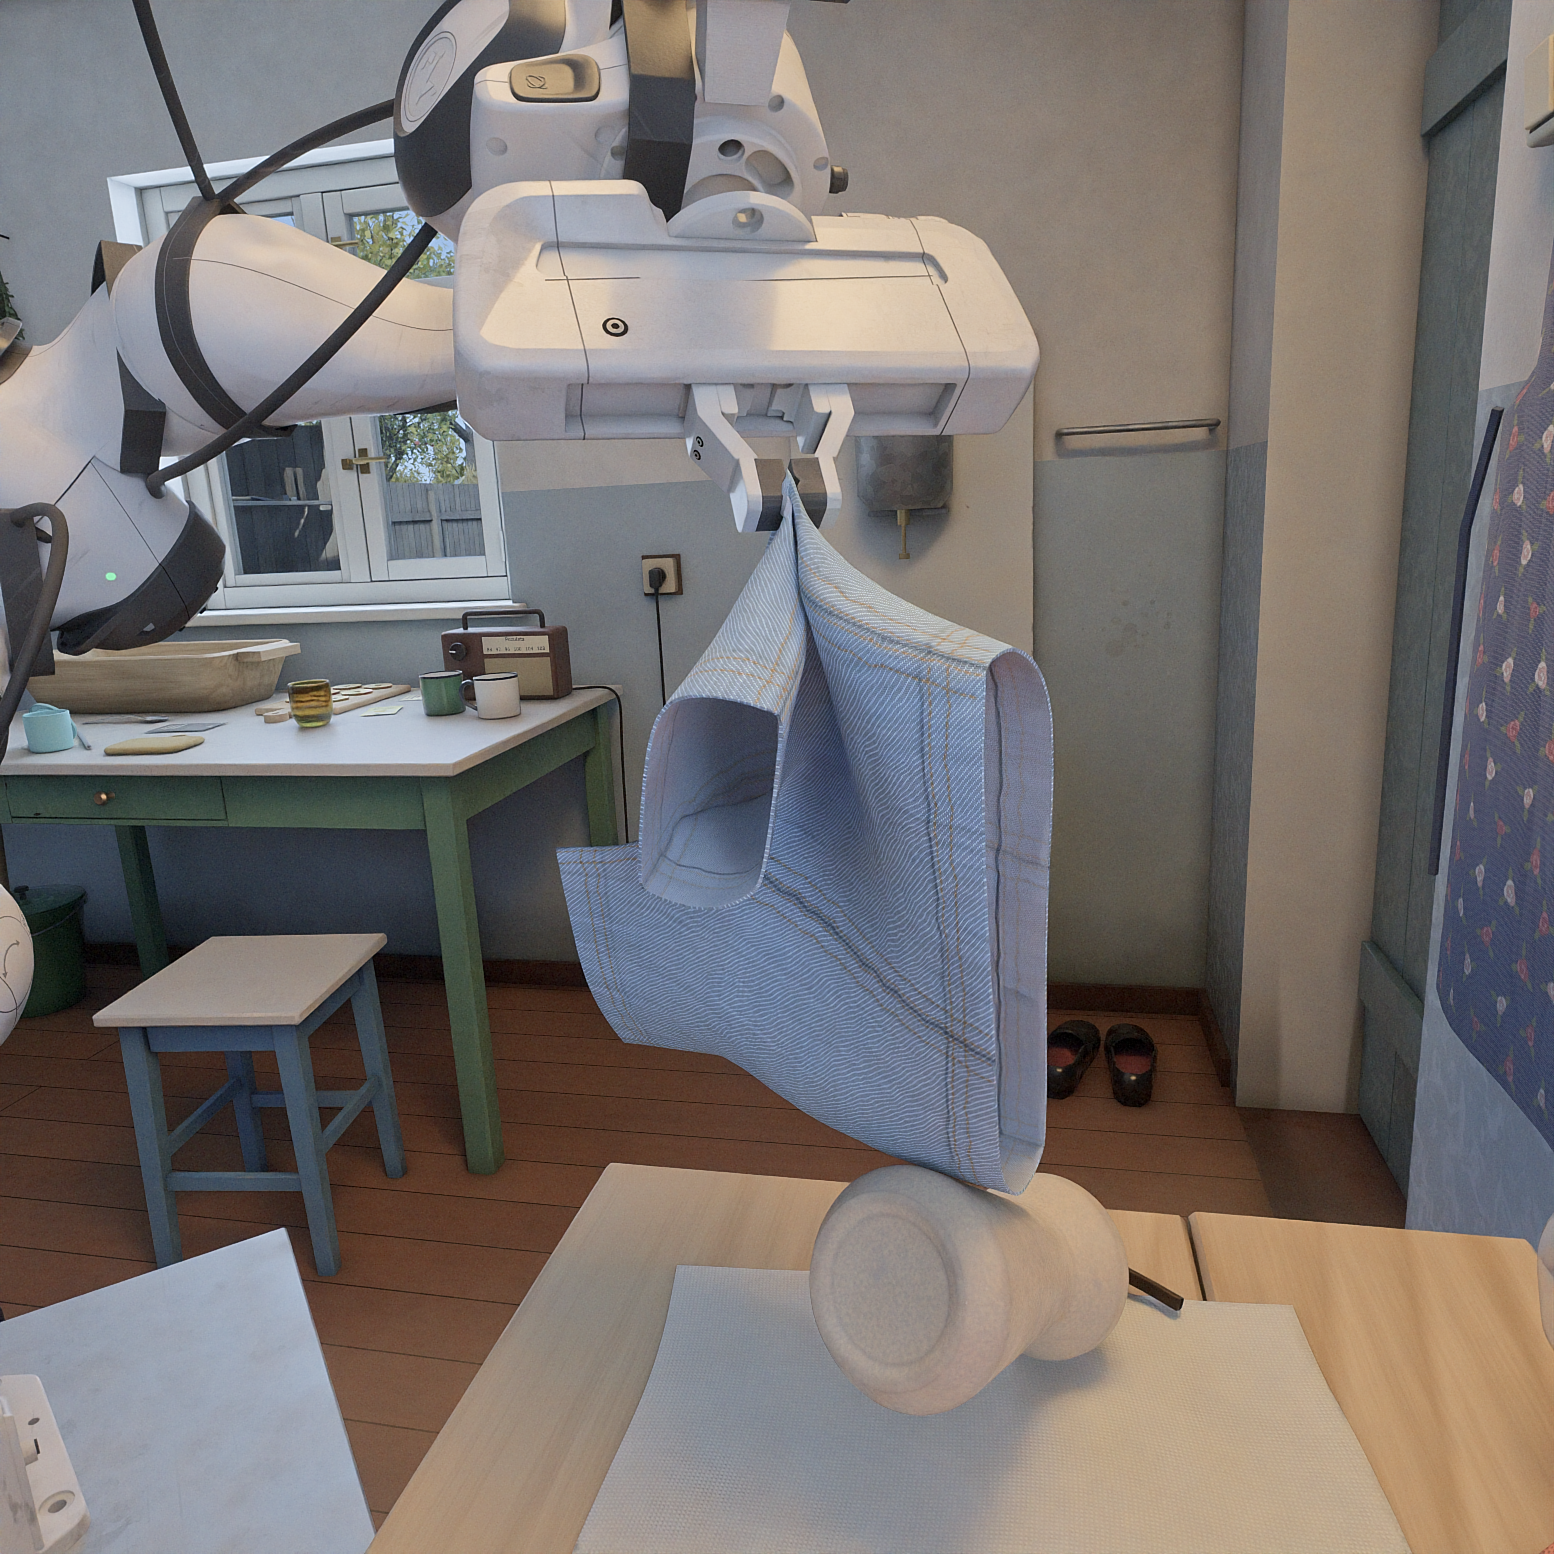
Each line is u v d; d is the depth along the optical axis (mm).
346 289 608
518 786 2135
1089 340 2219
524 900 2787
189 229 585
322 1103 1988
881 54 2182
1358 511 1827
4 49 2568
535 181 367
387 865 2850
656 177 395
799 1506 380
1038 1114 399
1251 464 1966
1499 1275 474
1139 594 2309
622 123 387
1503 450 779
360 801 1903
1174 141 2109
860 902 374
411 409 647
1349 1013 2017
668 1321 470
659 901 430
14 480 624
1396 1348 437
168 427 639
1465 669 1006
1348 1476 380
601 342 354
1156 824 2409
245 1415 675
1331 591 1863
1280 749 1938
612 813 2576
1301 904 1991
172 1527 601
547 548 2563
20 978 506
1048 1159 1964
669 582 2488
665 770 369
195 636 2817
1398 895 1820
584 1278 501
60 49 2540
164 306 578
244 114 2482
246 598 2874
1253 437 1949
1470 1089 994
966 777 300
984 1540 365
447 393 629
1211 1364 432
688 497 2465
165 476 592
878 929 363
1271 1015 2048
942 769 305
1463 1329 445
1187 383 2199
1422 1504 370
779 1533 371
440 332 621
